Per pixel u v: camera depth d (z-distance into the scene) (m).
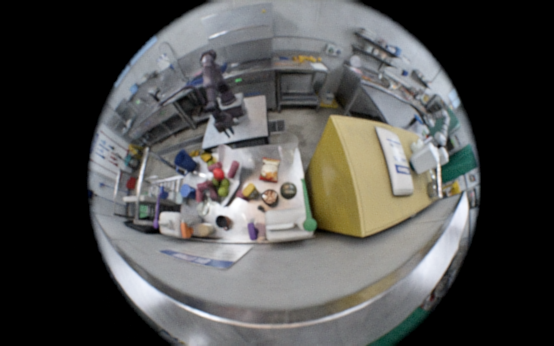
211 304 0.081
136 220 0.288
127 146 1.286
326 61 1.383
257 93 1.507
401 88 1.331
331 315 0.066
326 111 2.047
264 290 0.144
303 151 1.757
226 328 0.054
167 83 1.056
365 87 1.188
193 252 0.303
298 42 1.043
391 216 0.291
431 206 0.319
